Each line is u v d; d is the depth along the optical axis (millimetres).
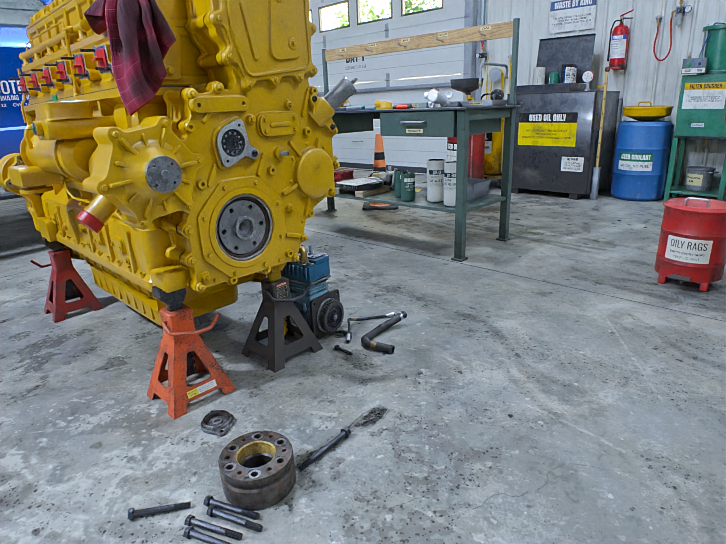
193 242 1373
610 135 4497
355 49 3658
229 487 1091
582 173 4271
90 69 1441
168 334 1427
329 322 1900
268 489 1085
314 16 6901
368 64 6461
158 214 1260
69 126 1329
